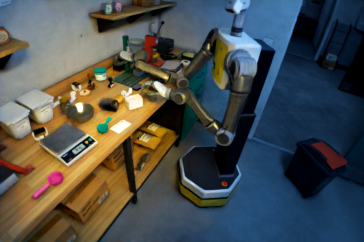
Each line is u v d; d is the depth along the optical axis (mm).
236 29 1048
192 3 1928
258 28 1794
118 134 1107
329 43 4811
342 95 3761
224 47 1061
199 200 1700
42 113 1081
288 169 2066
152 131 2125
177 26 2131
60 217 1242
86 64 1513
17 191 788
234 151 1550
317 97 3570
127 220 1642
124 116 1233
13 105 1014
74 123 1148
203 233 1610
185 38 2167
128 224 1618
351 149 1927
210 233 1613
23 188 803
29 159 923
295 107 3219
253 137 2564
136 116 1242
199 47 2154
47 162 921
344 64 4892
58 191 814
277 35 1753
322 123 2940
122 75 1624
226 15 1855
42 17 1075
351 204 1876
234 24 1043
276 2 1609
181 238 1567
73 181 860
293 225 1697
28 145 989
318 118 3034
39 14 1051
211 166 1818
